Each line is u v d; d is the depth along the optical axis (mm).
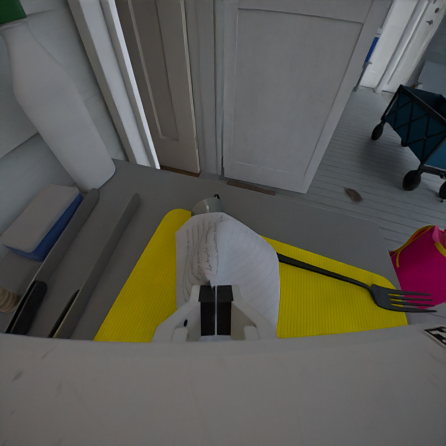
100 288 192
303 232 247
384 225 1218
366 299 190
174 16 800
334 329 172
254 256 176
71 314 160
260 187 1383
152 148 467
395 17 2513
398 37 2656
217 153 1334
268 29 775
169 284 194
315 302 187
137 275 198
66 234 213
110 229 239
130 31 887
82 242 225
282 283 199
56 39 240
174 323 66
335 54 773
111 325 167
